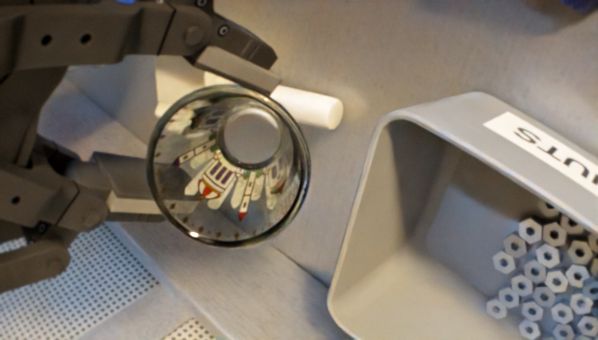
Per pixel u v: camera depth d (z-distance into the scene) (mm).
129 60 319
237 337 248
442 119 131
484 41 161
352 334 193
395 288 214
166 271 268
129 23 79
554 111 157
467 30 163
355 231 169
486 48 162
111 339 241
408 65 186
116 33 79
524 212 182
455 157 190
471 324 207
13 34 59
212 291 266
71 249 281
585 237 168
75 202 109
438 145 181
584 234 168
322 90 221
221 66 115
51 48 69
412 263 226
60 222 109
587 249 166
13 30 58
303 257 290
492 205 190
